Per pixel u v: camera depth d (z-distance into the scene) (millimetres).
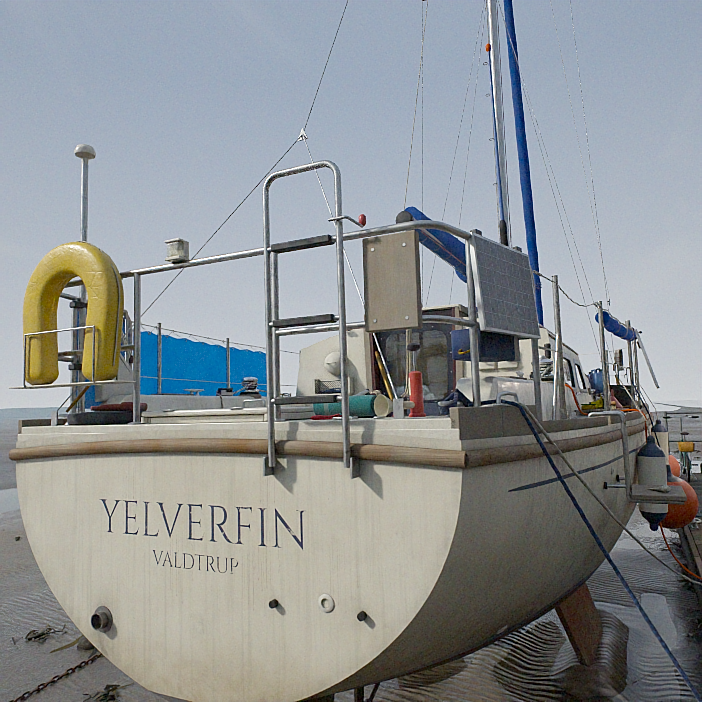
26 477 2369
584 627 5106
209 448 1949
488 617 2103
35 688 4775
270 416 1824
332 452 1748
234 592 1889
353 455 1718
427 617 1691
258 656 1832
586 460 2365
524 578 2116
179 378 3606
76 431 2269
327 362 4184
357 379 4208
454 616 1839
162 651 2000
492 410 1760
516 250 2119
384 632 1658
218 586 1918
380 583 1674
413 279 1694
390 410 1943
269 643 1818
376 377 4158
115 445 2137
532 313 2128
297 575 1793
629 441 3123
